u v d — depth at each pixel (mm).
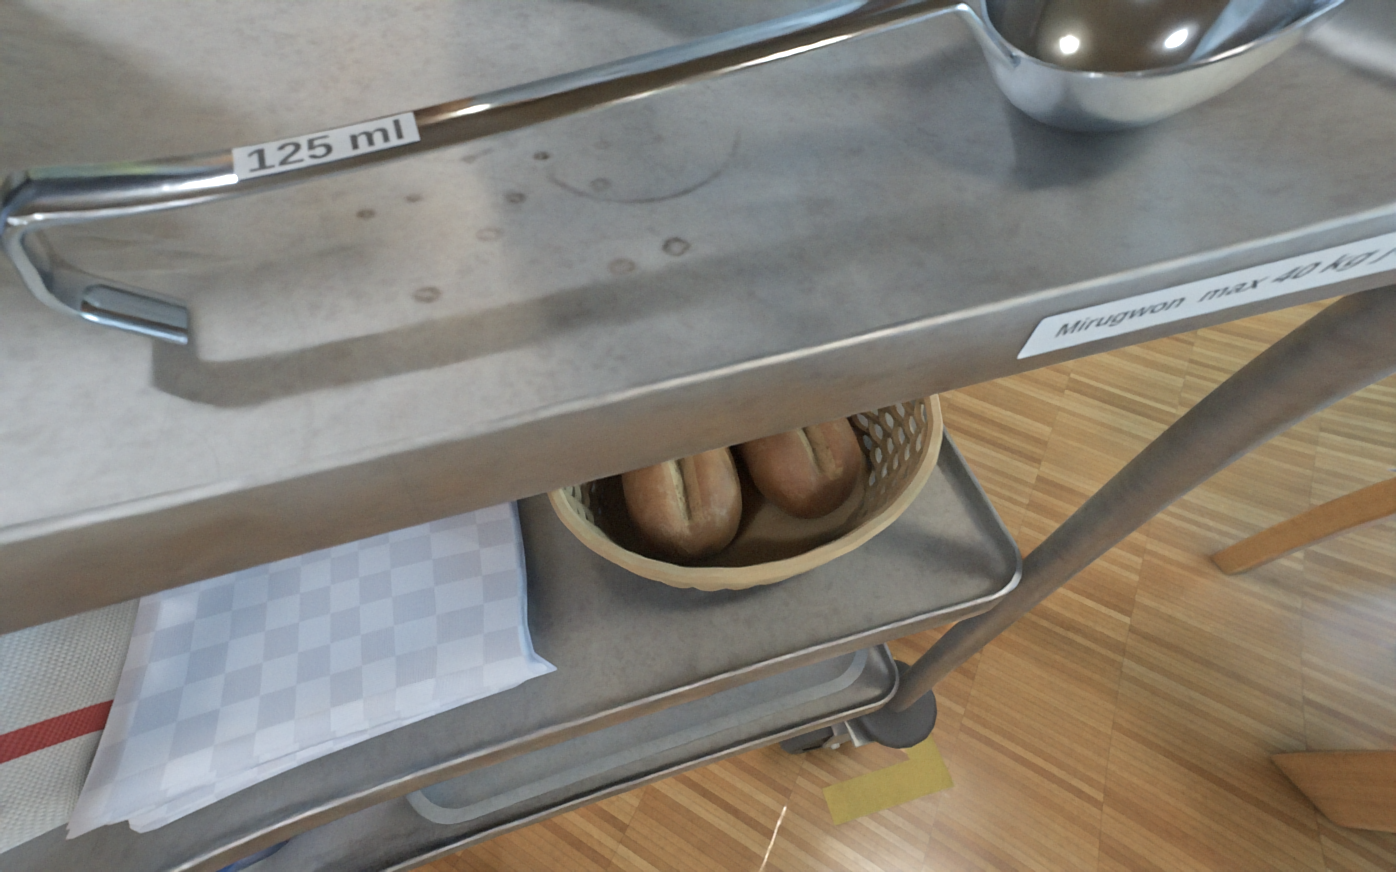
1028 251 210
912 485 423
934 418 448
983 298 201
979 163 232
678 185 227
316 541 170
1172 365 1265
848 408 191
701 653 443
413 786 404
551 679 435
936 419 447
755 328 195
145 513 145
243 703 401
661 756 687
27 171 165
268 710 399
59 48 256
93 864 397
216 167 166
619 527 484
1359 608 1045
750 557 472
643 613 456
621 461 180
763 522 485
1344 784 879
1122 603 1036
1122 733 946
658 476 445
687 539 437
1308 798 920
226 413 180
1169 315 198
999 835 883
